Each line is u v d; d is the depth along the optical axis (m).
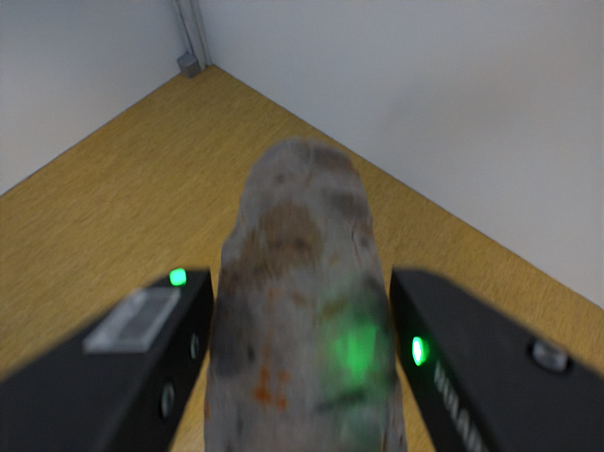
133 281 0.400
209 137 0.505
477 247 0.438
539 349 0.063
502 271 0.424
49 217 0.434
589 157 0.287
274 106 0.540
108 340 0.067
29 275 0.398
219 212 0.447
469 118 0.334
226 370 0.089
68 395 0.054
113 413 0.051
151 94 0.542
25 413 0.051
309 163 0.112
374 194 0.470
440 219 0.456
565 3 0.224
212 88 0.553
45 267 0.404
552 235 0.374
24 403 0.053
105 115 0.500
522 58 0.264
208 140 0.503
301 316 0.087
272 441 0.076
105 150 0.487
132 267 0.408
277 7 0.391
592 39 0.228
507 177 0.356
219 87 0.555
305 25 0.384
